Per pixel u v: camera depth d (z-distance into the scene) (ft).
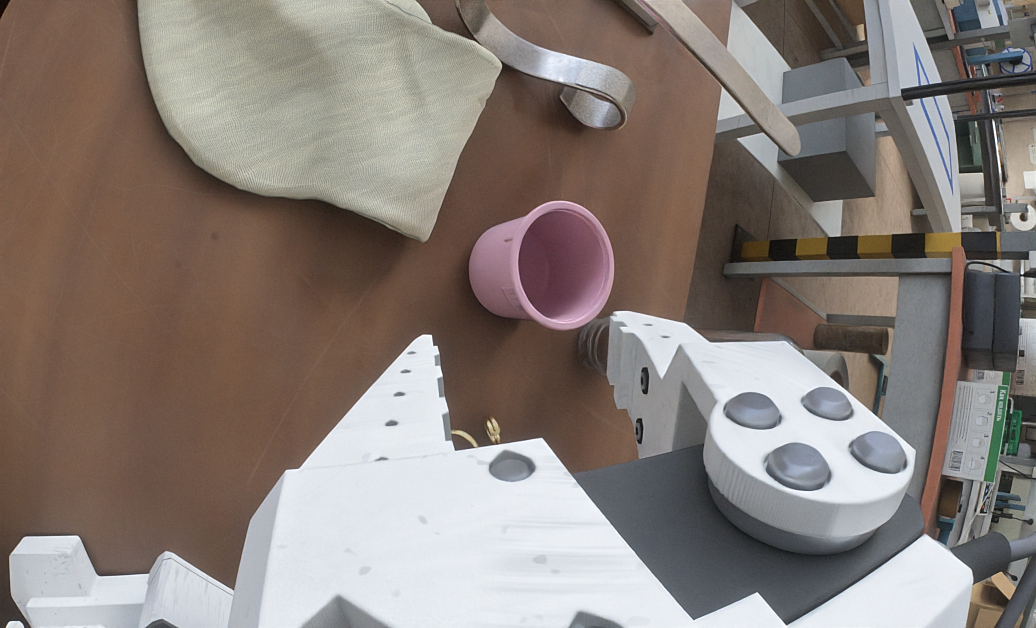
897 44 2.605
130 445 0.391
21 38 0.239
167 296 0.423
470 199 0.676
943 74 6.214
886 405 3.503
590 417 0.840
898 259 3.653
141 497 0.396
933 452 2.968
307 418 0.543
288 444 0.526
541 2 0.725
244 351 0.490
